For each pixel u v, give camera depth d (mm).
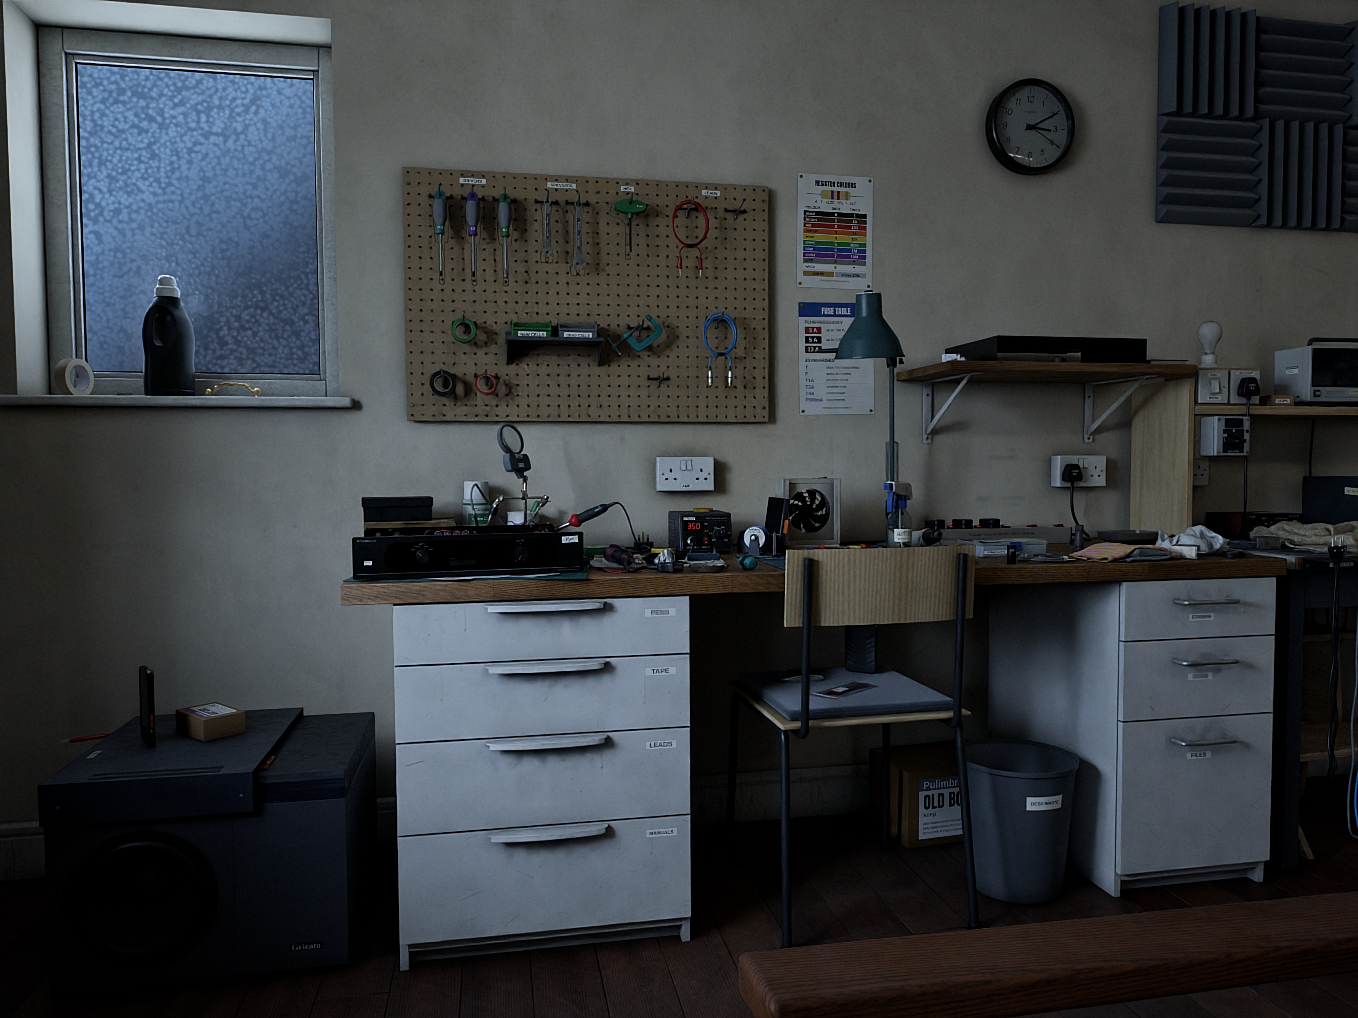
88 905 1710
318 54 2428
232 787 1733
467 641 1788
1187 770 2101
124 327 2395
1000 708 2564
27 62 2255
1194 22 2706
